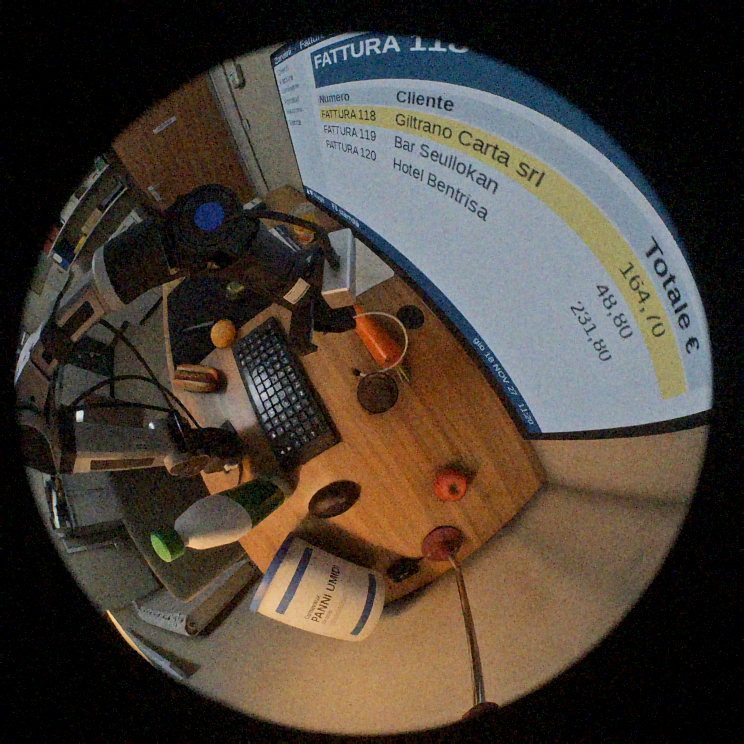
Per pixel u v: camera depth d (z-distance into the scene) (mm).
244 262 127
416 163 91
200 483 452
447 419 380
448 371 400
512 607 134
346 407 392
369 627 165
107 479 181
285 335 430
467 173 71
